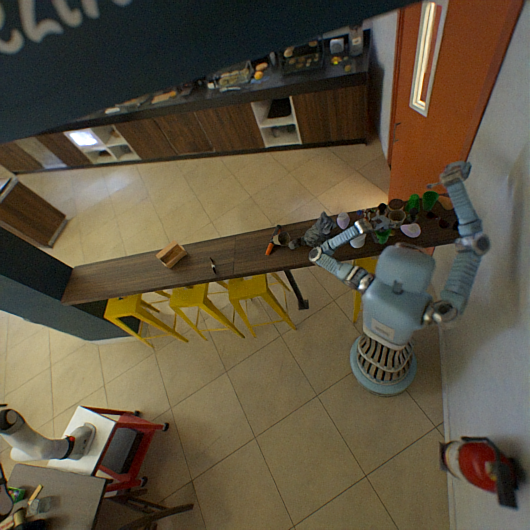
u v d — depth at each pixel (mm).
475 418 1487
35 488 1858
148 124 4063
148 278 2108
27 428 1659
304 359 2527
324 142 3755
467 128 1570
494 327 1313
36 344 3497
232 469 2260
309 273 2941
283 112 3704
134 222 4153
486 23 1224
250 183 3878
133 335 2731
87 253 4098
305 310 2752
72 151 4927
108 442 1975
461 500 1636
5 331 3763
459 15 1312
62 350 3337
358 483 2006
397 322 1178
